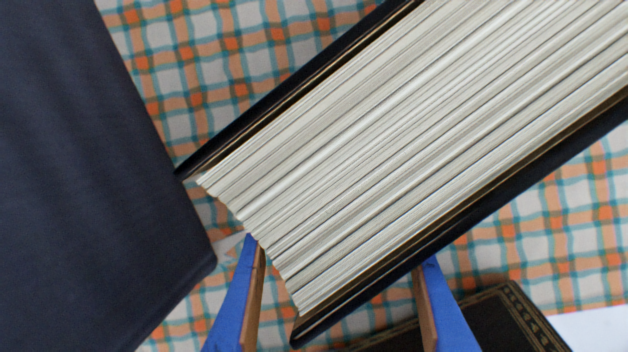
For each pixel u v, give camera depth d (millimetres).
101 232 194
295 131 144
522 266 278
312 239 151
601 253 274
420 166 146
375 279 137
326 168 150
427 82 147
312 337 140
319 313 144
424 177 146
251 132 153
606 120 127
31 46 203
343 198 151
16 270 147
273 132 142
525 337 210
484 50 143
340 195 151
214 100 281
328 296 144
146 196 240
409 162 147
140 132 263
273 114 150
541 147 140
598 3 139
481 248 279
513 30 141
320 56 131
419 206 142
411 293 285
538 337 206
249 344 133
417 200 144
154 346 301
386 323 288
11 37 193
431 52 143
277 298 292
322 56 131
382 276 137
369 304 288
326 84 138
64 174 188
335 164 150
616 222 271
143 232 224
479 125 144
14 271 146
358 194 150
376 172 149
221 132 135
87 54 245
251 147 143
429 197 142
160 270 224
